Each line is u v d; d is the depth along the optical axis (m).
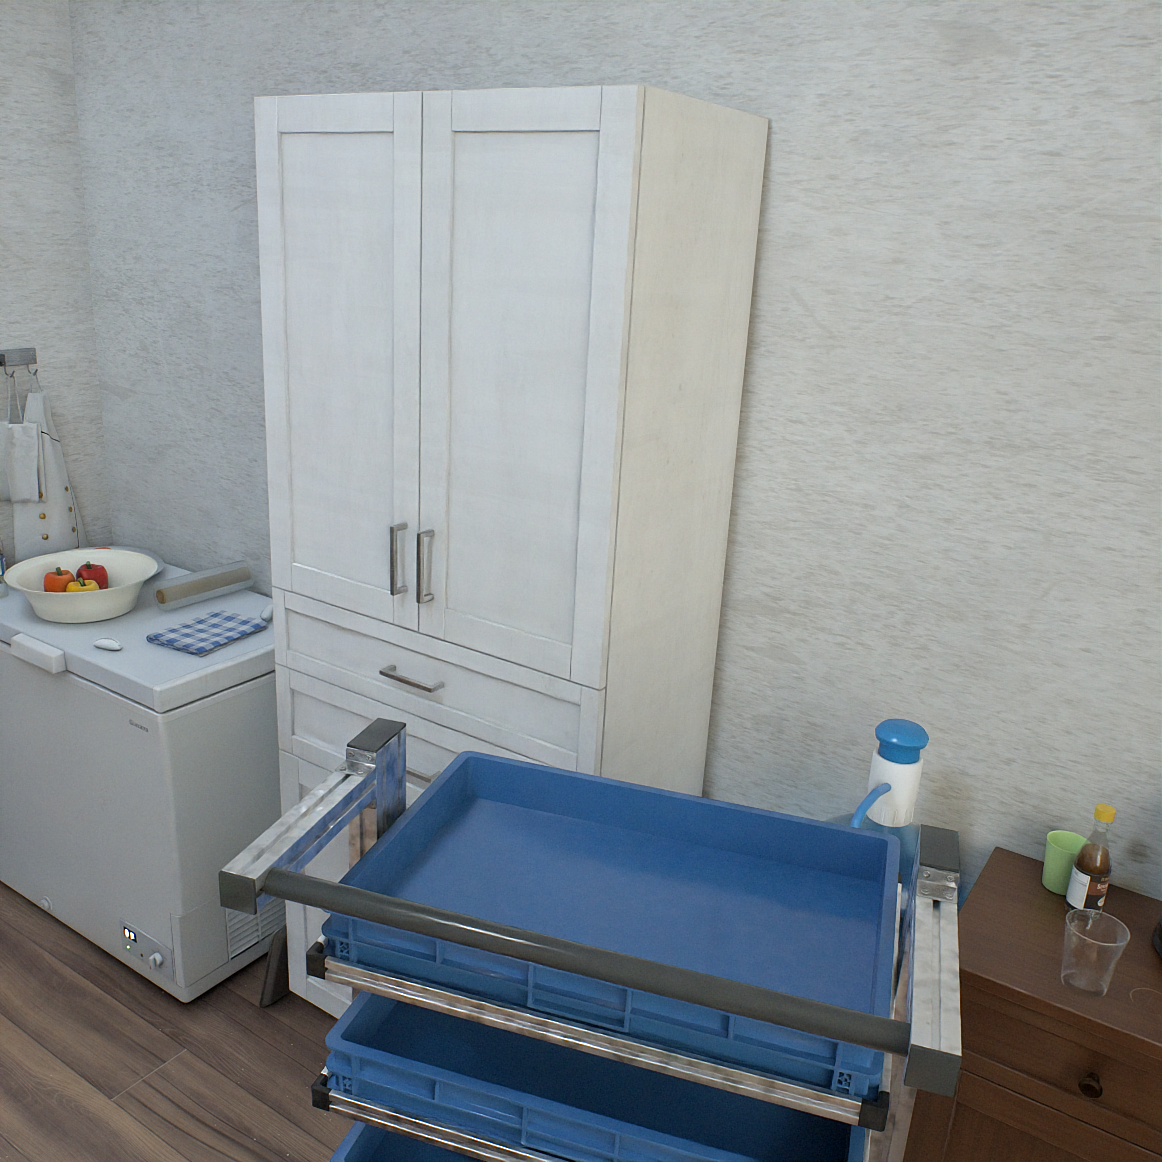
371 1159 1.357
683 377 1.766
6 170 2.760
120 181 2.845
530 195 1.624
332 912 1.146
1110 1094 1.510
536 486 1.748
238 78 2.514
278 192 1.908
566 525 1.733
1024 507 1.750
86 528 3.179
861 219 1.788
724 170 1.729
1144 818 1.758
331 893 1.043
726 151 1.721
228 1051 2.405
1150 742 1.725
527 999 1.098
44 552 2.992
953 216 1.706
